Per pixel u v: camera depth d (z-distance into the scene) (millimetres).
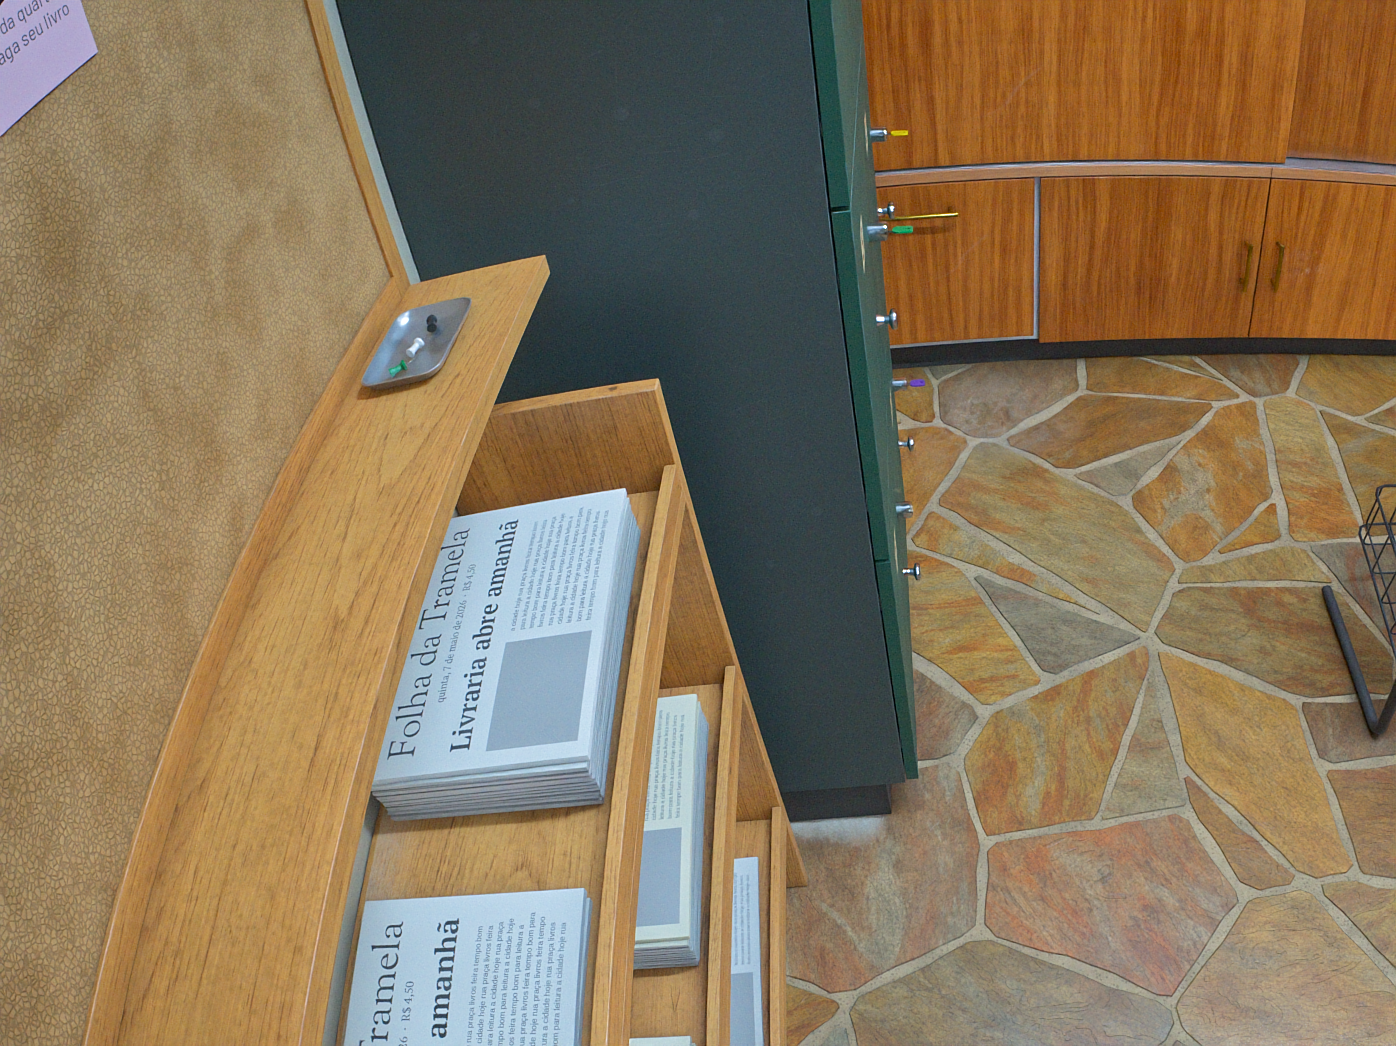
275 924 462
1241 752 1799
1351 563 2052
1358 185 2031
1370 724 1809
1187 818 1731
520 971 709
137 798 468
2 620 356
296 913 466
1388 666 1904
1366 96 1894
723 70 770
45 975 370
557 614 843
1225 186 2032
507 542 895
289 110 576
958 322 2271
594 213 863
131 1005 429
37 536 381
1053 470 2205
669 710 1161
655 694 876
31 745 378
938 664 1911
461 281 810
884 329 1531
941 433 2275
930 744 1814
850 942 1609
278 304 609
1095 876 1671
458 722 781
